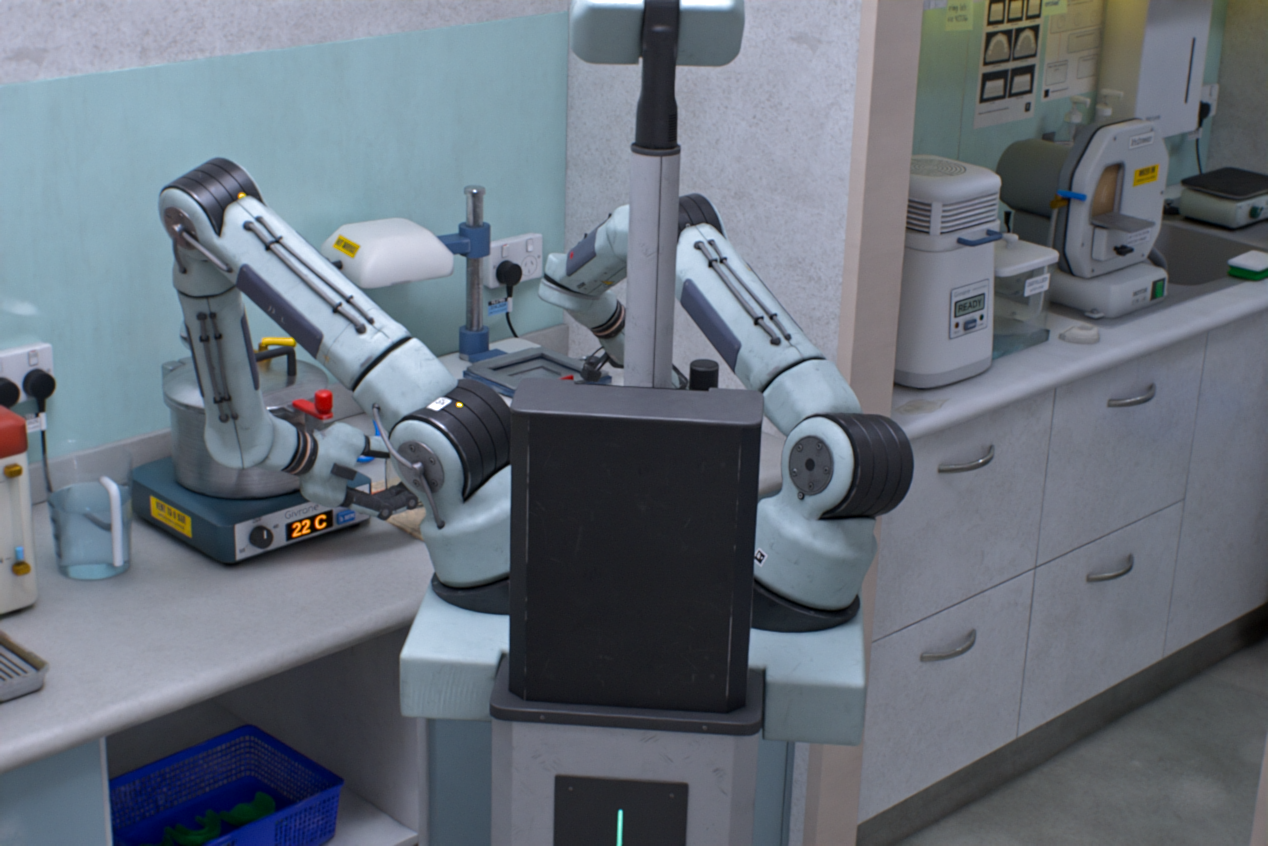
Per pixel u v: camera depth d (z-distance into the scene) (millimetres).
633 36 2139
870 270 3152
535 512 2129
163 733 3160
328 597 2745
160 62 2953
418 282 3395
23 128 2828
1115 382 3864
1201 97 4878
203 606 2708
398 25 3227
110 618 2667
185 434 2837
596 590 2156
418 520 2977
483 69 3364
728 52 2171
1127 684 4374
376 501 2821
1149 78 4560
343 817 2959
